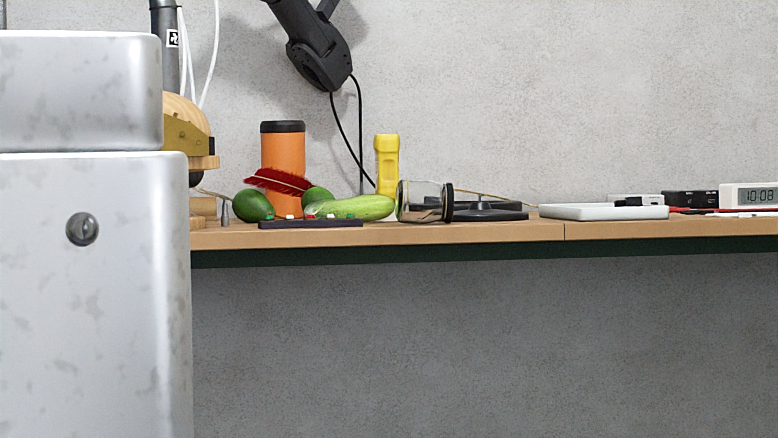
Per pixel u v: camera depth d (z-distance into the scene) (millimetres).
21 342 1482
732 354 3912
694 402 3901
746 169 3906
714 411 3909
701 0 3880
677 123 3879
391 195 3354
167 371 1541
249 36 3728
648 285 3878
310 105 3752
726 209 3561
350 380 3780
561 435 3856
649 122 3869
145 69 1561
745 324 3915
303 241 3081
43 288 1489
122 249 1517
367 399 3787
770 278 3921
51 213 1490
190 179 3336
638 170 3868
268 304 3749
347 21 3760
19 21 3653
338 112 3762
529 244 3742
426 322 3803
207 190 3723
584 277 3855
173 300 1545
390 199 3304
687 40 3878
